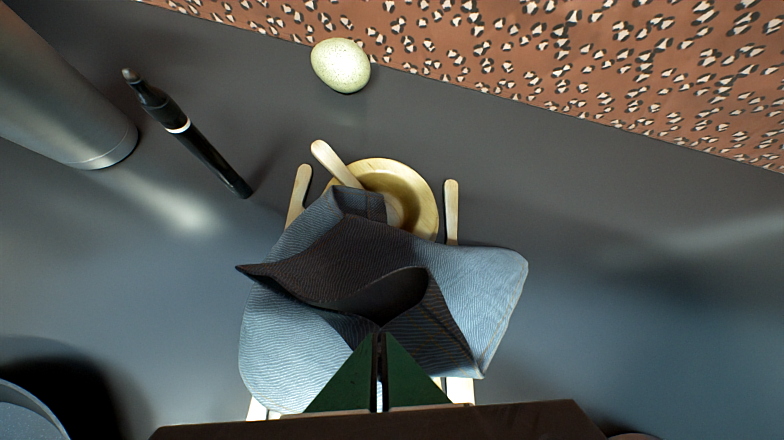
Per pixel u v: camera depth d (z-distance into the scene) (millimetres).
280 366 177
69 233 226
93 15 320
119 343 203
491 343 188
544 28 284
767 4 232
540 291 272
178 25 334
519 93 365
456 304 195
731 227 347
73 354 196
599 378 248
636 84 322
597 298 279
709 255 324
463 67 344
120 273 221
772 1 230
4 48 160
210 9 333
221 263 236
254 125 295
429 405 67
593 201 328
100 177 248
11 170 238
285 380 175
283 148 290
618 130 386
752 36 256
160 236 236
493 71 341
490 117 356
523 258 273
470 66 341
